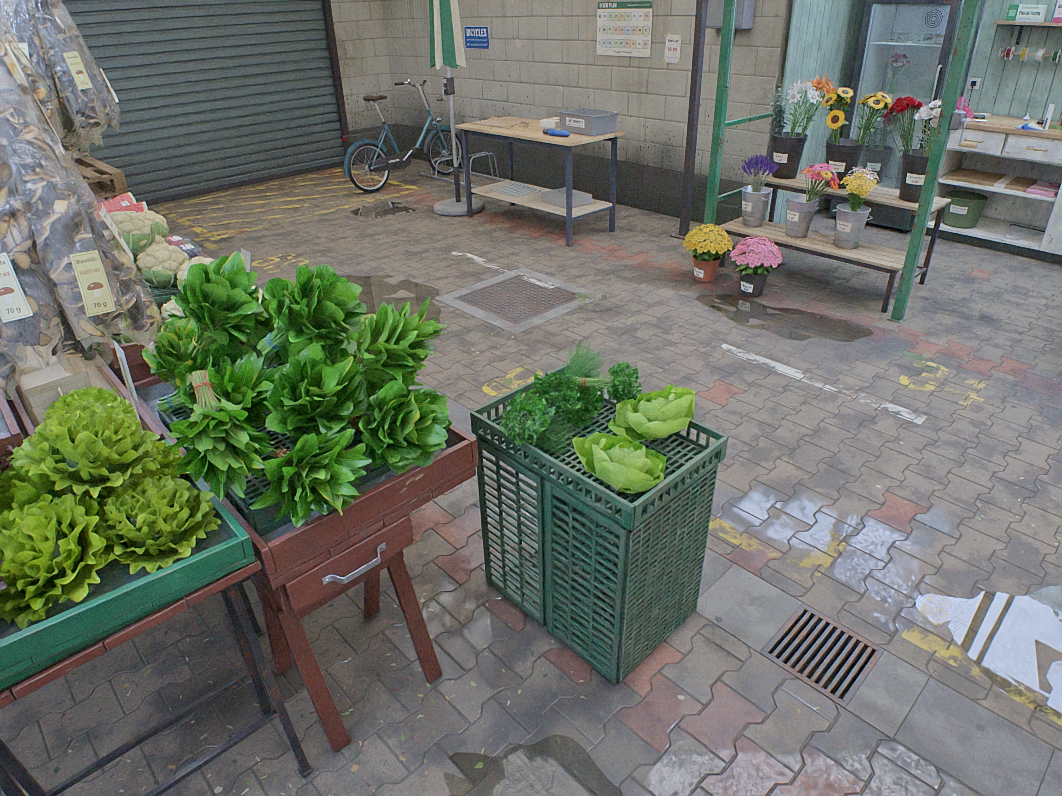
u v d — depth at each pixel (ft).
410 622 6.133
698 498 6.000
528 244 17.647
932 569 7.403
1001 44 16.304
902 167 13.460
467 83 23.838
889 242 17.208
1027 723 5.754
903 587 7.190
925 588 7.166
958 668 6.279
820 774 5.462
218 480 4.461
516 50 21.574
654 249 17.056
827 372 11.352
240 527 4.369
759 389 10.924
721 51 13.609
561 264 16.257
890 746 5.641
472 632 6.863
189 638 6.843
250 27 22.876
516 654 6.612
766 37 15.690
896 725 5.806
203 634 6.887
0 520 3.782
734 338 12.559
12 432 4.574
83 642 3.782
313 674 5.541
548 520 6.049
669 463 5.952
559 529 6.032
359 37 25.531
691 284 14.942
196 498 4.420
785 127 16.578
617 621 5.854
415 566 7.689
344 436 4.733
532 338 12.768
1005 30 16.133
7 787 3.957
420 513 8.489
